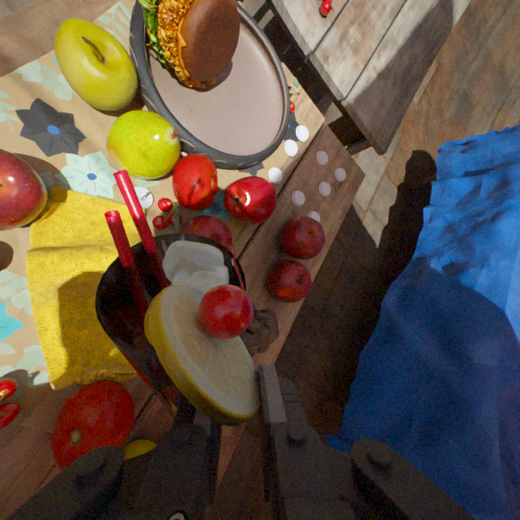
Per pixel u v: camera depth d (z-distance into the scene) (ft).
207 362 0.308
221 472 1.462
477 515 3.236
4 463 1.092
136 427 1.281
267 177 1.784
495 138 5.790
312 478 0.224
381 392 4.206
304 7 1.940
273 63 1.728
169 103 1.428
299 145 1.958
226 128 1.587
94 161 1.284
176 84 1.459
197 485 0.218
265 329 1.416
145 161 1.149
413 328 4.506
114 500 0.233
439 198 5.733
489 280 4.277
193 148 1.385
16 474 1.105
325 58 2.018
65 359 1.133
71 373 1.125
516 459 3.478
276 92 1.769
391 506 0.218
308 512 0.185
